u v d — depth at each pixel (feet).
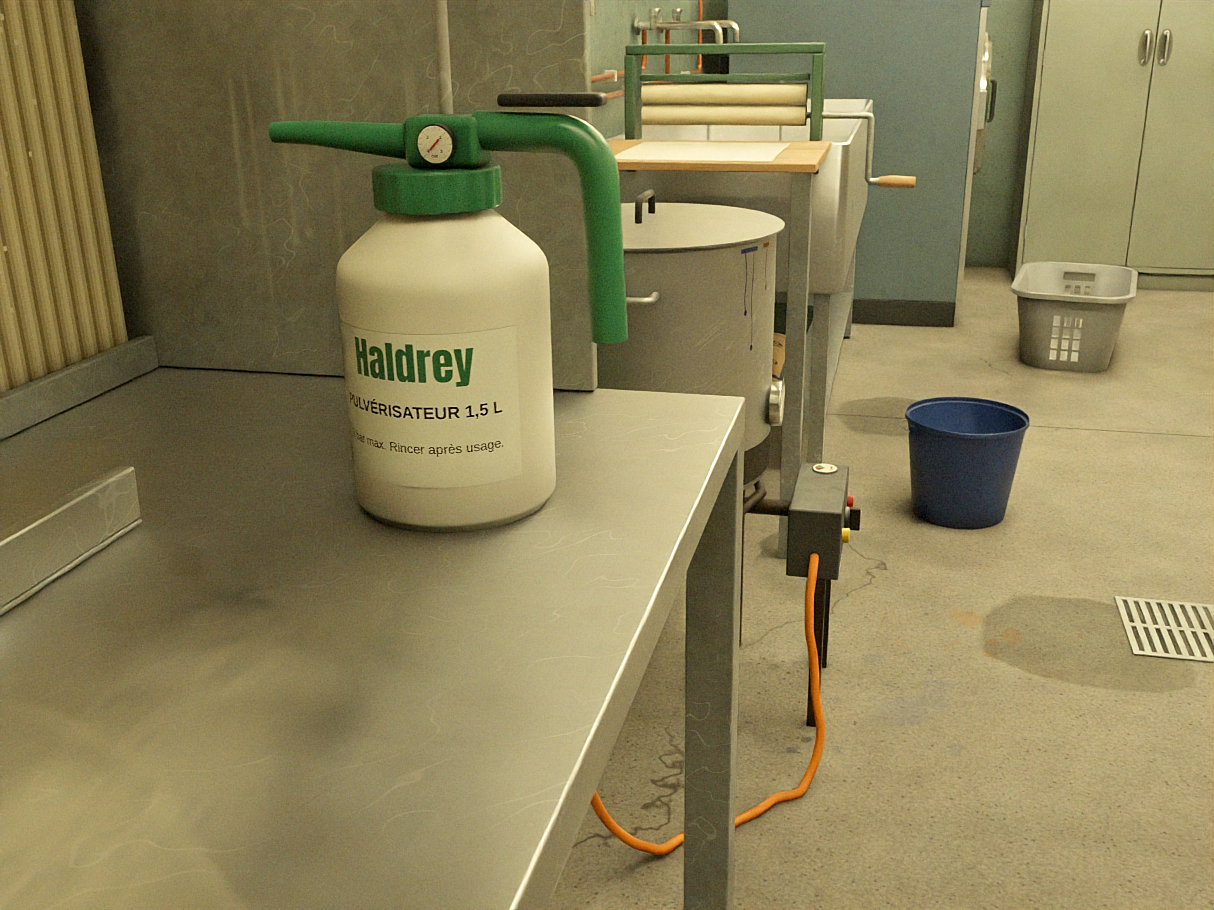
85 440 2.795
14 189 2.847
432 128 2.118
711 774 3.307
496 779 1.523
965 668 7.168
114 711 1.687
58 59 2.963
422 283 2.085
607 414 2.923
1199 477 10.043
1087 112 16.172
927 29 13.867
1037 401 12.068
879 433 11.215
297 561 2.149
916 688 6.963
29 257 2.911
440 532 2.259
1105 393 12.288
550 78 2.842
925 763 6.265
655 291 5.653
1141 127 16.078
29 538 2.012
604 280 2.173
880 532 9.069
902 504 9.581
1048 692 6.902
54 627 1.926
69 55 3.001
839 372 13.150
